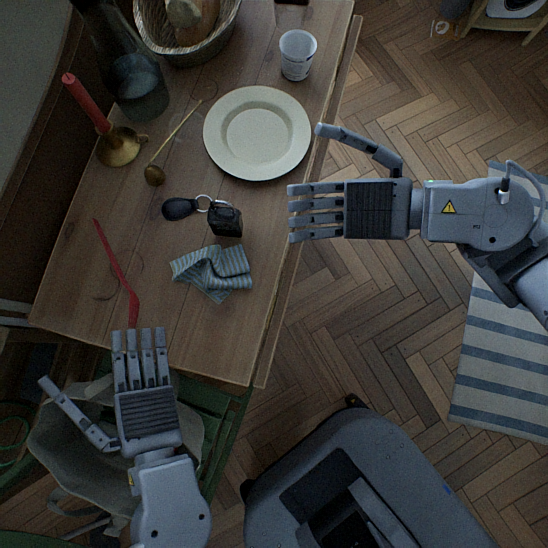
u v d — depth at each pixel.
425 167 1.450
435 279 1.370
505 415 1.285
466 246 0.420
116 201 0.608
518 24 1.524
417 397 1.291
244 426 1.253
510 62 1.557
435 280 1.369
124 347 0.567
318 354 1.305
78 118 0.616
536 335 1.342
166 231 0.602
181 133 0.634
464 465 1.254
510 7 1.489
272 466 1.035
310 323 1.323
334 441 0.899
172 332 0.574
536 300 0.369
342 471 1.034
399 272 1.369
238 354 0.571
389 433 0.904
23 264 0.581
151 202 0.610
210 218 0.527
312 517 0.760
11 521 1.178
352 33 0.717
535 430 1.280
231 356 0.571
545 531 1.230
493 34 1.577
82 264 0.588
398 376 1.302
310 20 0.689
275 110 0.640
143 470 0.394
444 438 1.269
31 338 0.772
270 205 0.617
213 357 0.569
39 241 0.607
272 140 0.633
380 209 0.452
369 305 1.343
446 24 1.555
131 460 0.791
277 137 0.634
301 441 1.057
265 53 0.670
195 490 0.407
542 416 1.289
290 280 0.622
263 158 0.626
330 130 0.402
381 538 0.636
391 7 1.588
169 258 0.594
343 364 1.302
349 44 0.712
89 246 0.593
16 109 0.486
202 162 0.626
